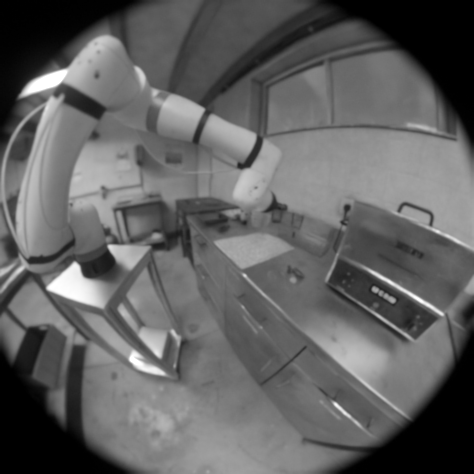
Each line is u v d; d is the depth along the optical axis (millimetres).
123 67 84
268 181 393
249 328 525
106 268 371
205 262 875
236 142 321
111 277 354
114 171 1662
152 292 1375
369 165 426
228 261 516
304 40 308
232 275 560
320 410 203
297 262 505
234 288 570
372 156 399
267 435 322
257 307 440
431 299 107
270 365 430
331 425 152
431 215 136
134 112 197
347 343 201
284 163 865
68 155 117
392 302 193
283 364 356
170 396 520
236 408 496
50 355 259
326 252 569
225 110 1269
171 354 705
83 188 1447
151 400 461
